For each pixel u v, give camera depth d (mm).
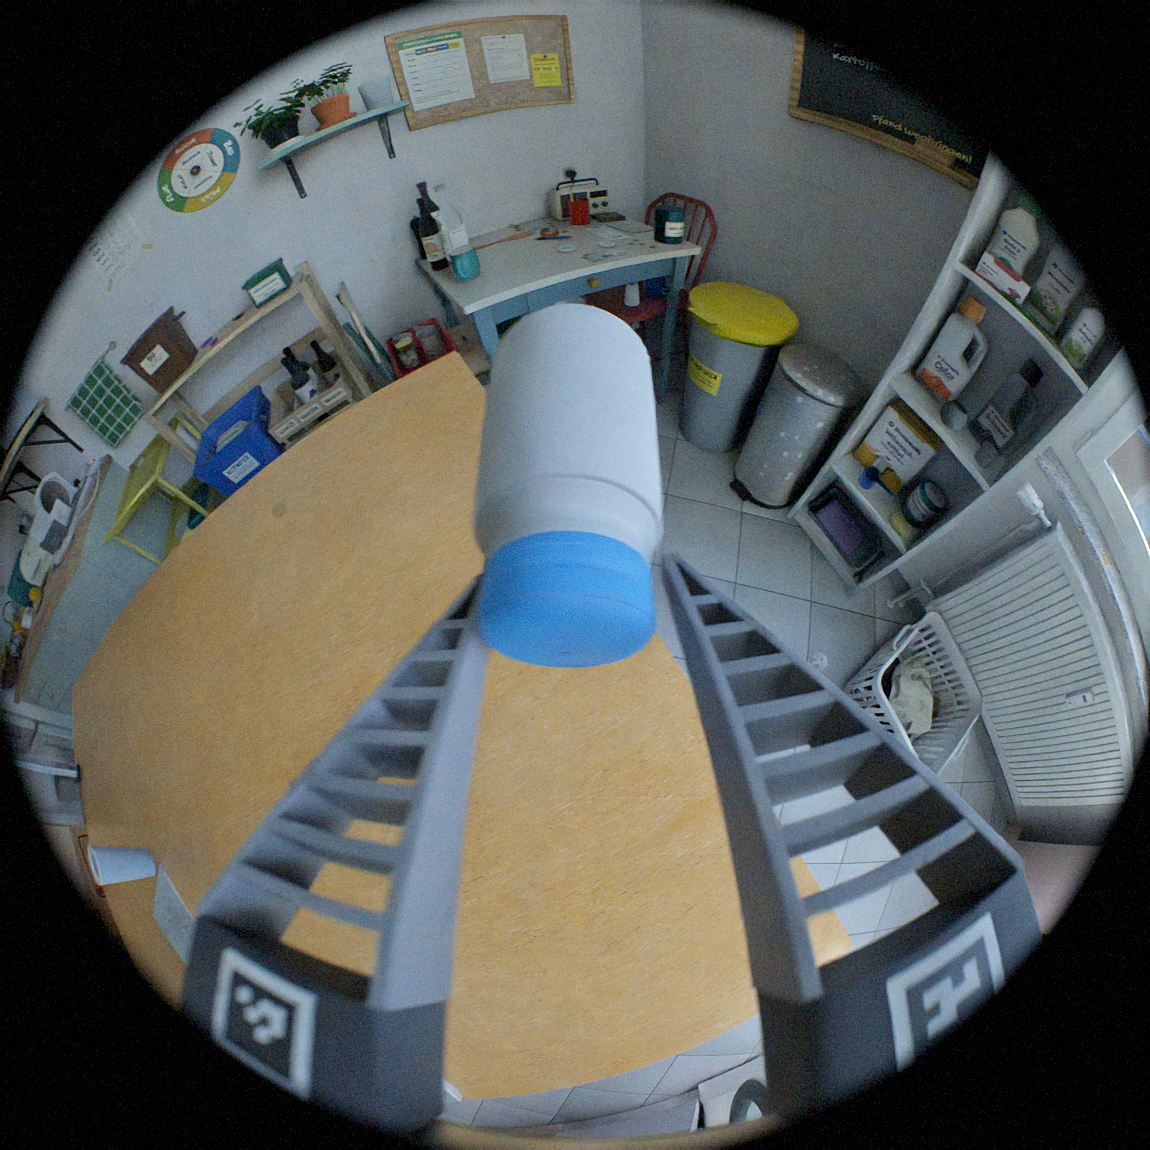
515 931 314
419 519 541
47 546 384
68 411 402
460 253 787
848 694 987
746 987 250
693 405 1274
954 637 836
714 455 1427
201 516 948
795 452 1014
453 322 1258
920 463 744
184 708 439
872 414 775
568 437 76
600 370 89
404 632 472
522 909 327
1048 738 459
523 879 343
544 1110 399
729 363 1004
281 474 626
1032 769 512
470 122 603
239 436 844
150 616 529
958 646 826
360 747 54
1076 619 365
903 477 824
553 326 98
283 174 458
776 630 1137
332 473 604
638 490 77
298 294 858
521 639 71
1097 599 308
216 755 406
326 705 437
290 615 496
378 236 851
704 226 1006
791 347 863
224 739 417
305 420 970
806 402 846
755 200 750
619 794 378
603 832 362
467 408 629
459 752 59
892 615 1106
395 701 62
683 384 1606
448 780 52
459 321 1340
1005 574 589
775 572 1215
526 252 886
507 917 322
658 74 505
